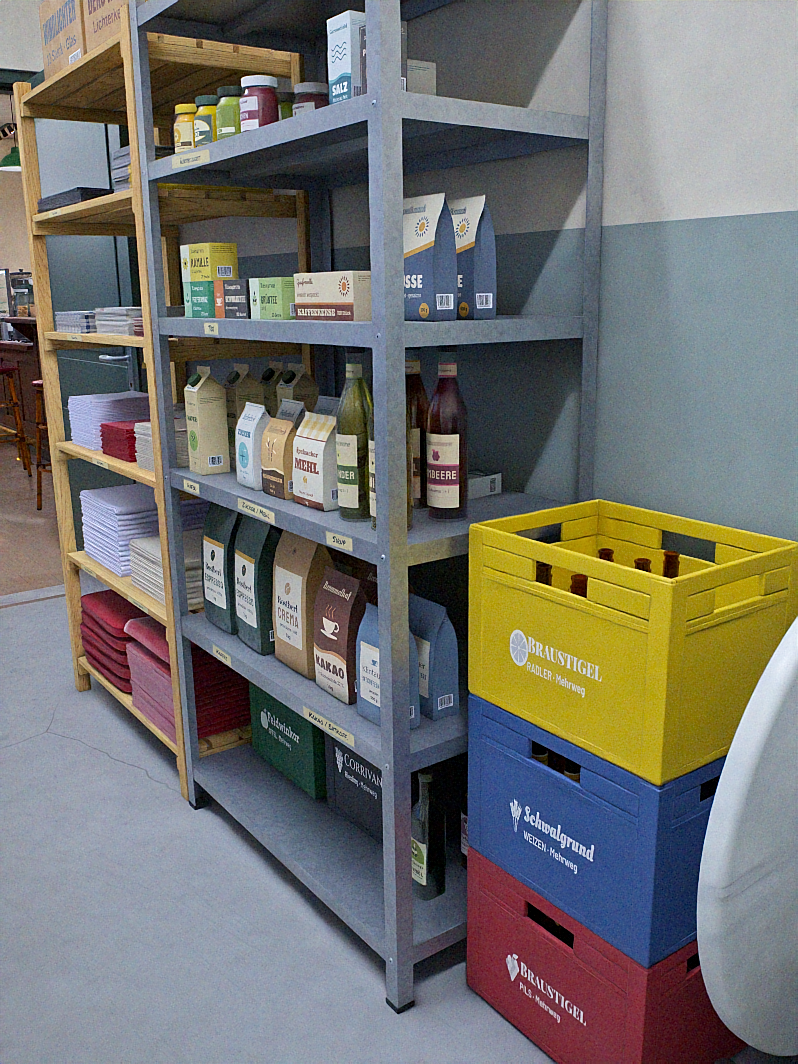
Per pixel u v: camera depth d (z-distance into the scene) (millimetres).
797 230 1322
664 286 1521
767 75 1321
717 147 1403
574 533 1650
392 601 1486
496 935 1634
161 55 2040
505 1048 1595
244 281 1815
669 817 1300
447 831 1984
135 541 2582
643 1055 1383
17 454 7819
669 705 1248
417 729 1662
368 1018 1668
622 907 1367
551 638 1401
